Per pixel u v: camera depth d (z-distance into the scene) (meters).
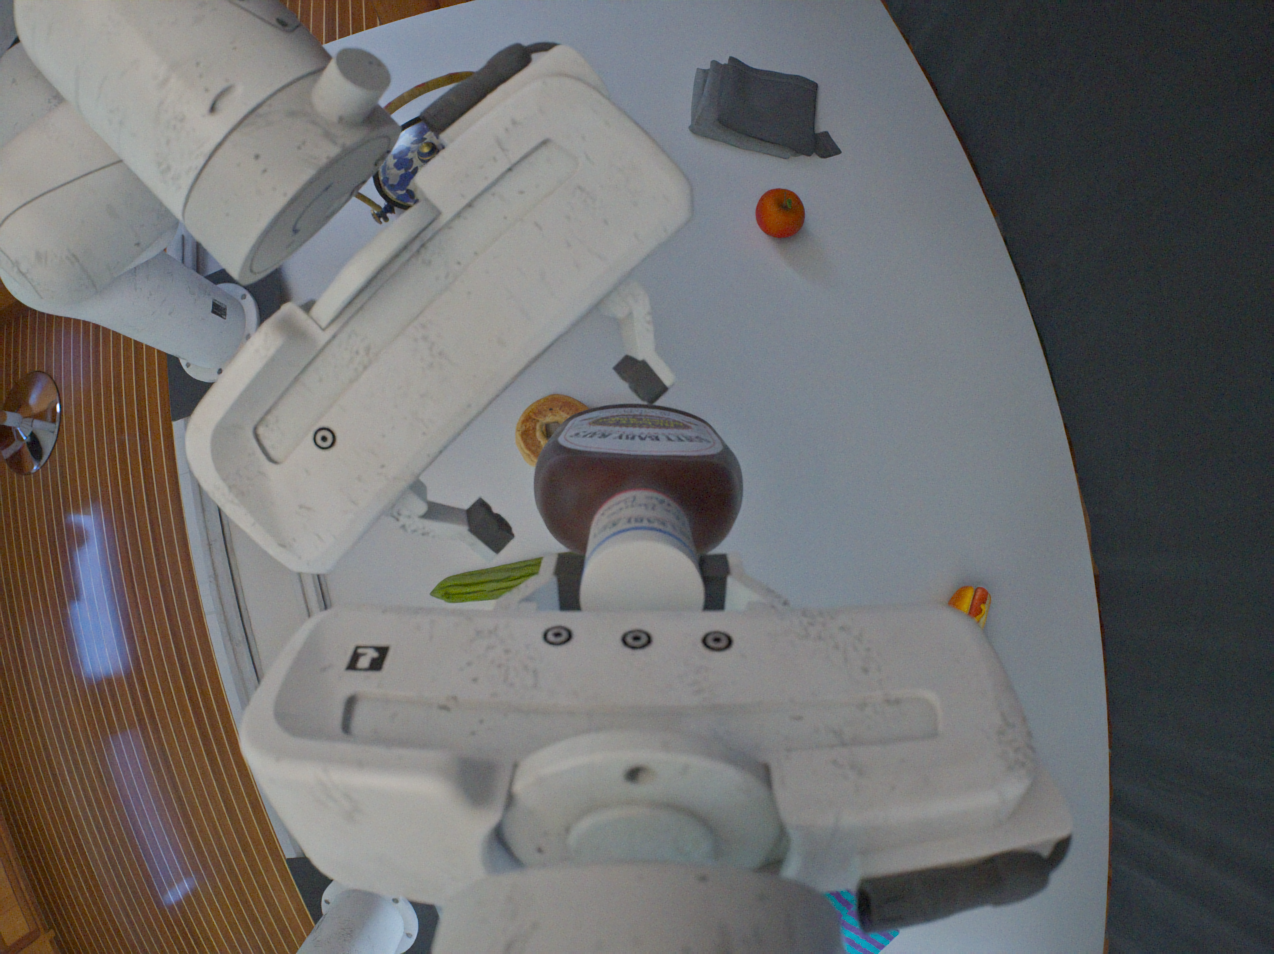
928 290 0.688
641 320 0.210
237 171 0.127
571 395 0.654
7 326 1.492
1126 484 0.592
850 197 0.692
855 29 0.718
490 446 0.646
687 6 0.705
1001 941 0.630
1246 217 0.340
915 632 0.148
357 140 0.141
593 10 0.697
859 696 0.129
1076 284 0.596
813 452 0.664
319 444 0.179
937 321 0.685
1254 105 0.291
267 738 0.105
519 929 0.066
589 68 0.176
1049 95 0.523
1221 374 0.420
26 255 0.137
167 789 1.424
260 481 0.175
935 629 0.148
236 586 0.607
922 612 0.155
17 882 1.260
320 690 0.128
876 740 0.118
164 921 1.375
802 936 0.068
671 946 0.061
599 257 0.189
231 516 0.172
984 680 0.127
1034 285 0.678
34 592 1.437
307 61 0.131
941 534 0.666
